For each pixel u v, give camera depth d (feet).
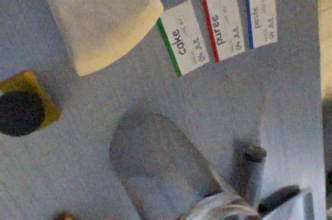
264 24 0.872
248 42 0.869
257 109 0.970
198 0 0.756
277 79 0.969
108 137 0.760
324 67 5.329
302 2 0.916
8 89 0.538
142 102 0.773
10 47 0.600
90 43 0.410
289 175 1.160
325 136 5.996
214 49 0.820
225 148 0.959
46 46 0.630
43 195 0.729
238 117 0.943
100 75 0.701
